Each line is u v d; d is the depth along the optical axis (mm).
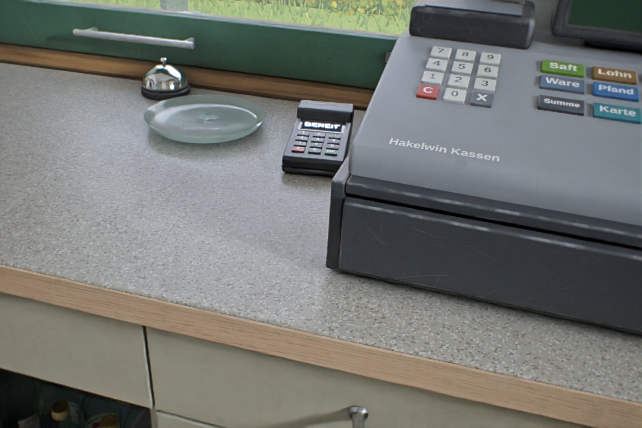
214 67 1125
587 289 522
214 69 1133
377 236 561
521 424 557
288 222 699
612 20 670
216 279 596
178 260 622
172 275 598
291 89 1072
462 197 543
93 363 678
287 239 667
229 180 785
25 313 670
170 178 782
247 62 1103
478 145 557
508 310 575
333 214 578
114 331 644
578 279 520
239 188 767
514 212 524
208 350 619
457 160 543
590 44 707
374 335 535
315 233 680
